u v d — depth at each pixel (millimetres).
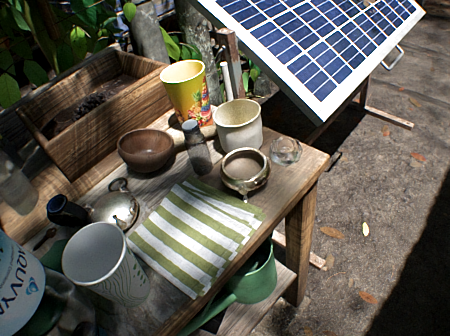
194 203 469
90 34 1257
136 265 340
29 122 547
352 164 1505
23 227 489
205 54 1369
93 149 557
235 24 737
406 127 1617
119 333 344
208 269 389
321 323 1012
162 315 356
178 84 499
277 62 736
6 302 184
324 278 1129
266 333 1013
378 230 1231
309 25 830
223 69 743
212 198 473
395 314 981
